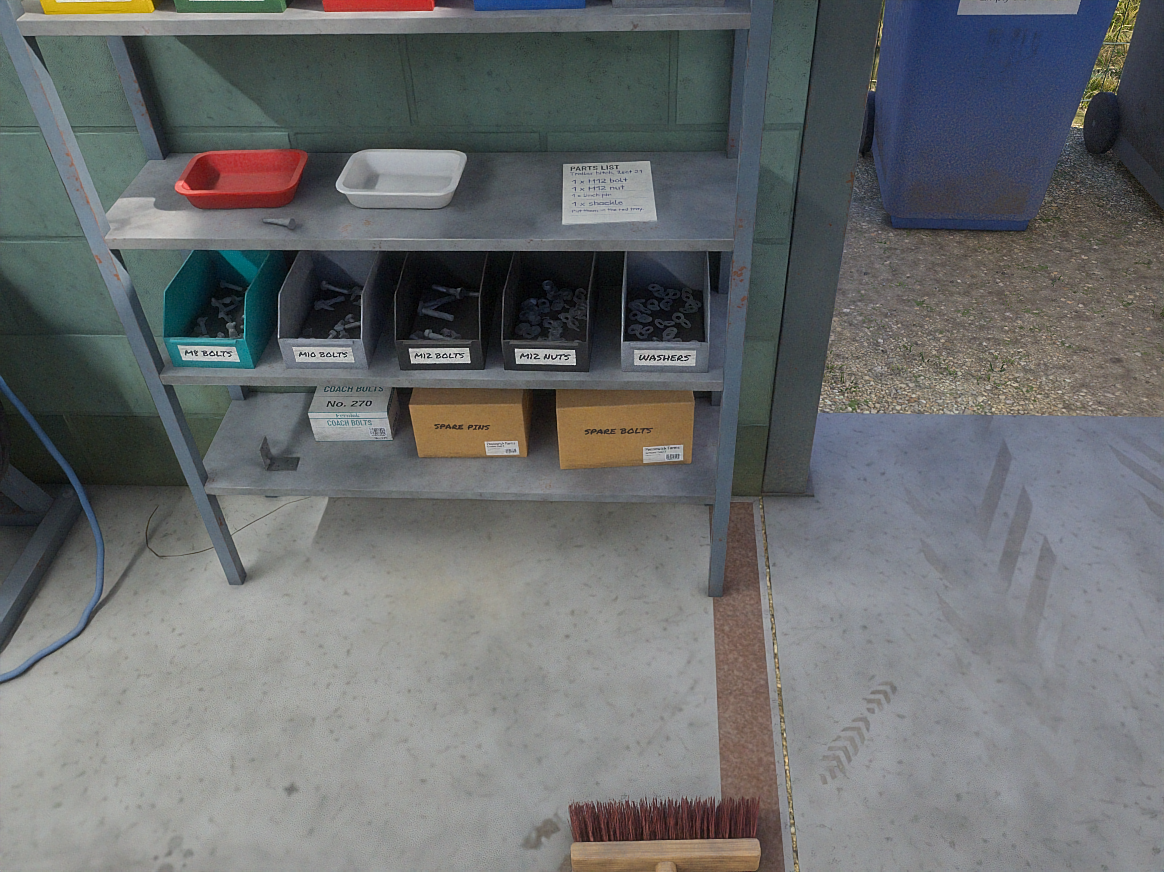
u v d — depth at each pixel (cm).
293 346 180.1
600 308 194.1
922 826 176.5
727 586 216.9
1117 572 216.2
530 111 177.5
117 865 176.6
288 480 202.7
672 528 229.9
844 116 174.6
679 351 175.6
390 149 175.7
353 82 176.0
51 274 207.0
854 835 175.7
